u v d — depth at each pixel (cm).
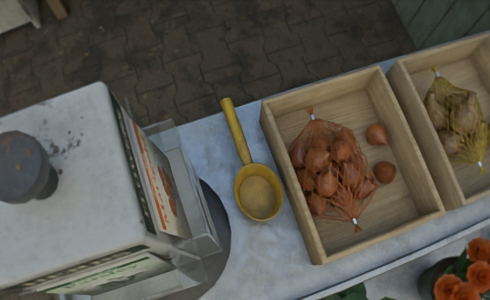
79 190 25.0
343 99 70.2
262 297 62.6
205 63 171.8
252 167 64.3
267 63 172.3
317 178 61.1
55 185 24.8
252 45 174.5
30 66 170.9
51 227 24.4
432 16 153.8
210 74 170.6
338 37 176.2
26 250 24.0
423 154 65.6
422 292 82.2
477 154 62.0
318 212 61.5
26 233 24.3
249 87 169.3
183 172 43.5
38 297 146.2
